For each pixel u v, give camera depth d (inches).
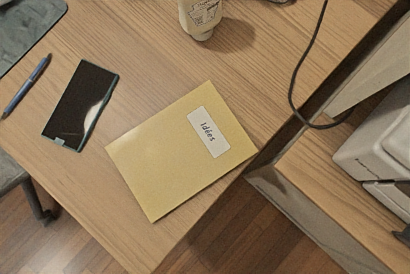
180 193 19.85
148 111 21.12
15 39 21.90
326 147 19.66
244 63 21.42
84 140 20.65
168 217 20.08
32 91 21.52
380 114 17.39
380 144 14.35
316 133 19.80
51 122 20.78
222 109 20.56
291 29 21.66
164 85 21.35
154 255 19.78
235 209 48.55
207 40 21.72
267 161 27.14
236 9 21.98
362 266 31.26
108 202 20.32
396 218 18.96
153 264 19.70
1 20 22.11
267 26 21.74
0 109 21.39
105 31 22.01
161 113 20.63
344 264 40.26
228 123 20.41
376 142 14.48
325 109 19.57
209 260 47.59
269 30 21.70
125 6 22.23
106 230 20.08
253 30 21.73
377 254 18.70
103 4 22.29
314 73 21.18
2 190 32.10
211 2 17.89
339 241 31.19
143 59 21.65
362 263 31.59
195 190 19.85
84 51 21.84
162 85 21.35
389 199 17.28
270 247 47.63
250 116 20.88
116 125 21.04
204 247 47.88
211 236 48.07
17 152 20.95
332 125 19.64
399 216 18.17
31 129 21.15
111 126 21.04
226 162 20.05
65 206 20.36
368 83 14.52
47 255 48.37
